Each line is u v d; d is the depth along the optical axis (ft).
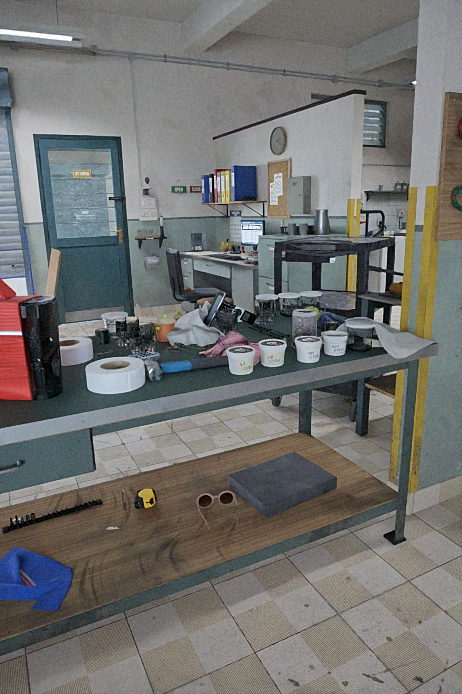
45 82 16.512
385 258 22.793
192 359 4.704
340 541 6.182
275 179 15.841
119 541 5.303
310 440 7.522
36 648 4.721
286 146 15.110
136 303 19.773
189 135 19.147
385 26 18.748
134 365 4.304
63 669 4.493
